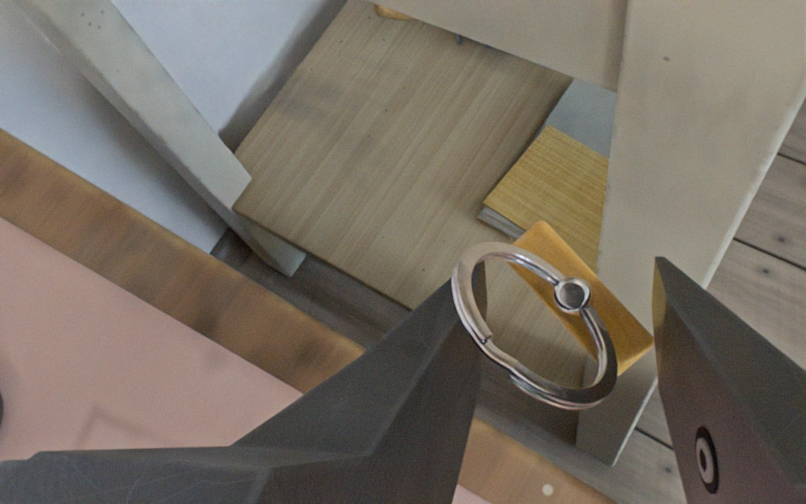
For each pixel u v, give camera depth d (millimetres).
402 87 861
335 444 77
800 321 868
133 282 350
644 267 319
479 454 283
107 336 340
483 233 761
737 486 80
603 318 121
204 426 311
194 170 761
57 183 386
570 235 717
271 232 828
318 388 88
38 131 697
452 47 869
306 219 814
